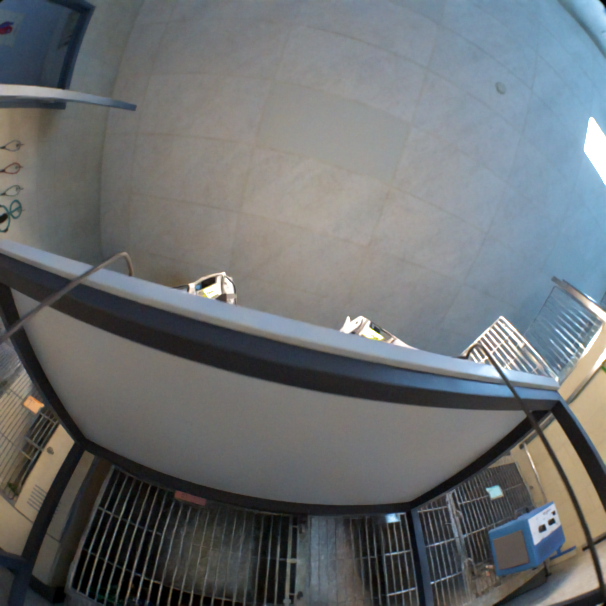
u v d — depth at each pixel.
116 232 2.112
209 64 1.337
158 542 0.788
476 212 1.918
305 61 1.353
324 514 0.608
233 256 2.258
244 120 1.632
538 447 1.109
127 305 0.243
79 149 1.348
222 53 1.288
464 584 0.402
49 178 1.153
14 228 0.956
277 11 1.070
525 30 0.697
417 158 1.734
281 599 0.485
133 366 0.317
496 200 1.827
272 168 1.848
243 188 1.934
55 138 1.023
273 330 0.273
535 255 2.062
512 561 0.370
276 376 0.258
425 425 0.373
